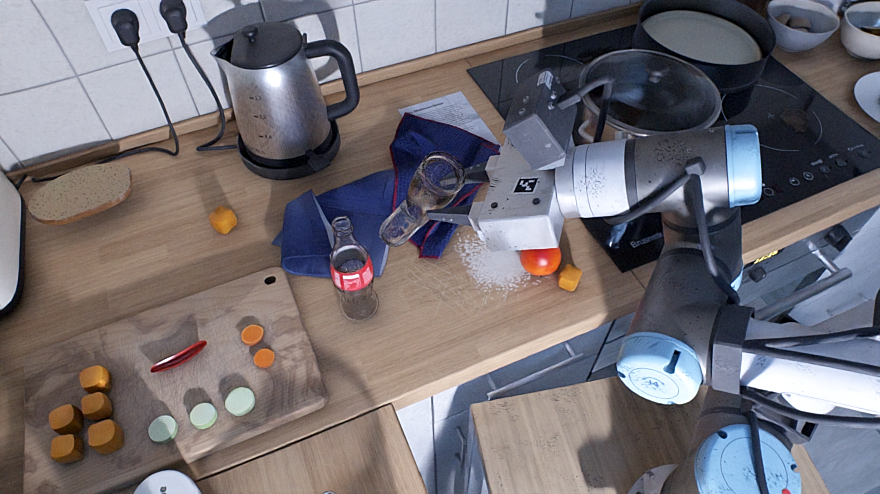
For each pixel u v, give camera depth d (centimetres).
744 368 40.0
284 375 69.0
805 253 101.0
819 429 157.7
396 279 79.6
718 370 40.4
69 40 80.2
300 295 78.1
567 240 83.6
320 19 94.6
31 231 85.4
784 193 88.5
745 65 98.9
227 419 65.7
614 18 119.3
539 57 110.6
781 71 108.2
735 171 41.5
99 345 71.5
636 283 78.9
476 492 98.4
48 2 75.7
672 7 116.8
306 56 82.7
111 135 94.0
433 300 77.5
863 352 36.1
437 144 95.9
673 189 43.1
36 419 65.4
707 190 42.9
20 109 84.3
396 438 66.0
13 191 84.9
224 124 96.1
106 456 62.8
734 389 40.7
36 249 83.3
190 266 81.2
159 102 88.3
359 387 69.9
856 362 33.8
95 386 65.8
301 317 76.0
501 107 101.6
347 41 99.6
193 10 83.9
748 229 84.7
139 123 94.6
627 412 72.6
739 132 42.4
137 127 95.0
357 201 86.7
